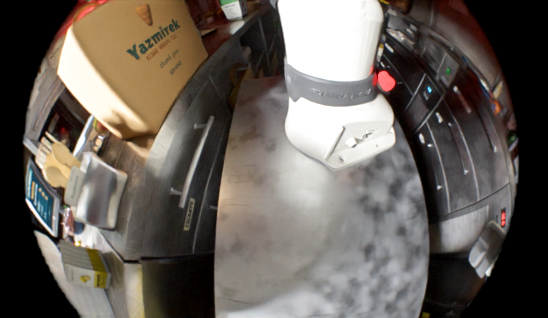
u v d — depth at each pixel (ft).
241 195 0.782
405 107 3.069
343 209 0.660
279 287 0.534
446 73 1.262
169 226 0.754
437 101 1.720
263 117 1.009
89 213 0.292
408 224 0.532
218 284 0.567
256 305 0.496
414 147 2.783
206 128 0.967
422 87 2.147
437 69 1.510
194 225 1.006
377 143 0.750
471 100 0.683
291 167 0.810
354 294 0.443
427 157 2.246
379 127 0.651
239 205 0.758
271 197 0.752
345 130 0.592
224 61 1.278
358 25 0.244
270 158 0.856
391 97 4.064
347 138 0.659
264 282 0.556
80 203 0.251
